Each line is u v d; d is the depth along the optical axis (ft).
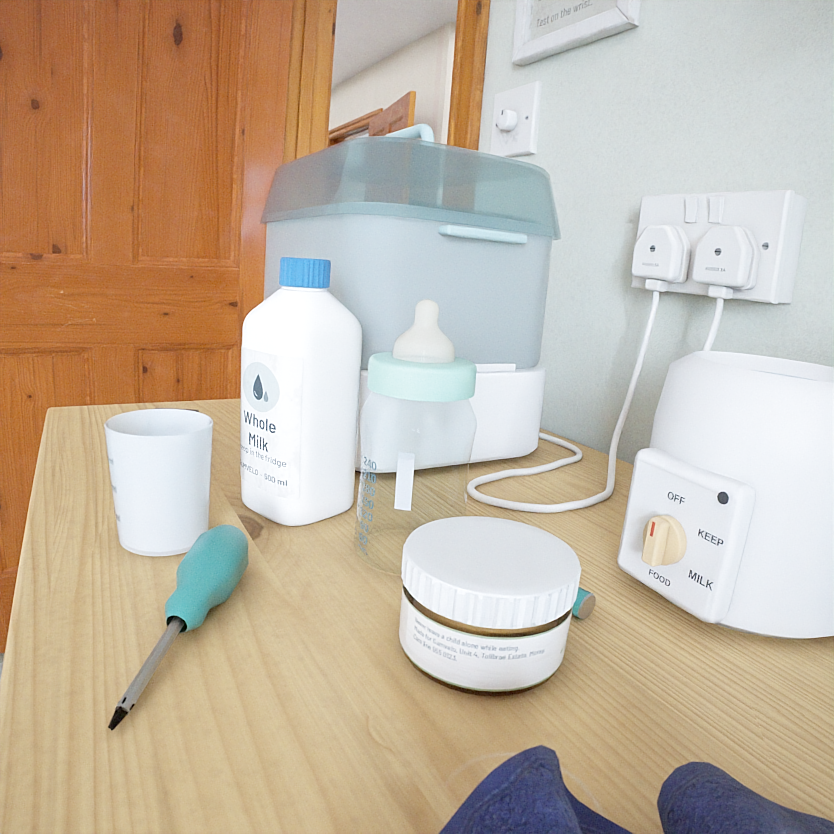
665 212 1.706
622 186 1.973
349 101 14.102
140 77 4.281
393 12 9.998
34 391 4.440
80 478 1.416
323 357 1.214
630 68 1.896
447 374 1.032
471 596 0.753
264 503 1.284
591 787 0.641
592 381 2.156
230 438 1.846
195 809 0.572
